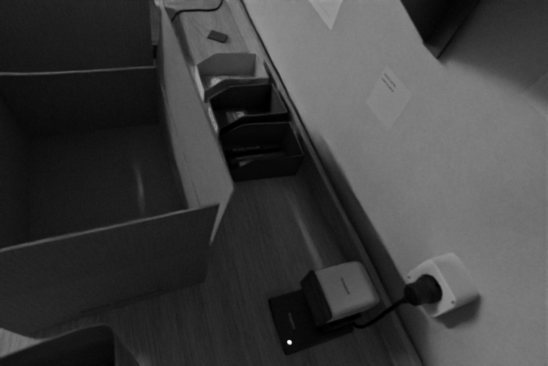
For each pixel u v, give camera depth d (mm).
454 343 482
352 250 652
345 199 695
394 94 524
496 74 373
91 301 476
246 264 630
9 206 509
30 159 654
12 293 367
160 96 664
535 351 386
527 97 347
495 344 424
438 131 459
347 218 670
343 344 584
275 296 607
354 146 640
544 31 333
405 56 493
